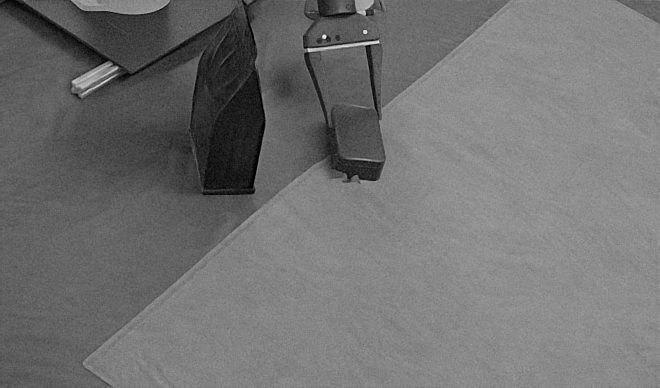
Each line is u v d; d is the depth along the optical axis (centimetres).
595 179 155.2
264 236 127.3
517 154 154.1
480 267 134.3
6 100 131.6
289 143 141.3
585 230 145.9
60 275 114.3
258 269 123.1
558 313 132.3
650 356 131.5
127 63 139.6
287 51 156.4
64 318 110.4
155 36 145.6
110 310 112.9
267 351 114.8
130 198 125.6
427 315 125.6
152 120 136.7
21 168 124.0
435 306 127.1
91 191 124.6
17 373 104.1
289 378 113.1
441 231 137.2
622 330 133.4
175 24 148.9
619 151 162.3
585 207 149.7
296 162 138.9
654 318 136.8
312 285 123.8
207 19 152.0
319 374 114.6
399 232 134.6
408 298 126.7
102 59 142.7
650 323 135.9
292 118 145.3
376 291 126.0
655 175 160.4
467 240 137.3
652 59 186.1
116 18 146.0
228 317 116.7
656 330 135.3
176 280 118.5
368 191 138.1
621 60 182.7
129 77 141.6
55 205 121.4
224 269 121.6
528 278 135.4
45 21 145.1
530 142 157.3
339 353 117.5
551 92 168.9
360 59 160.3
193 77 145.6
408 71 161.7
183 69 146.2
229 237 125.5
